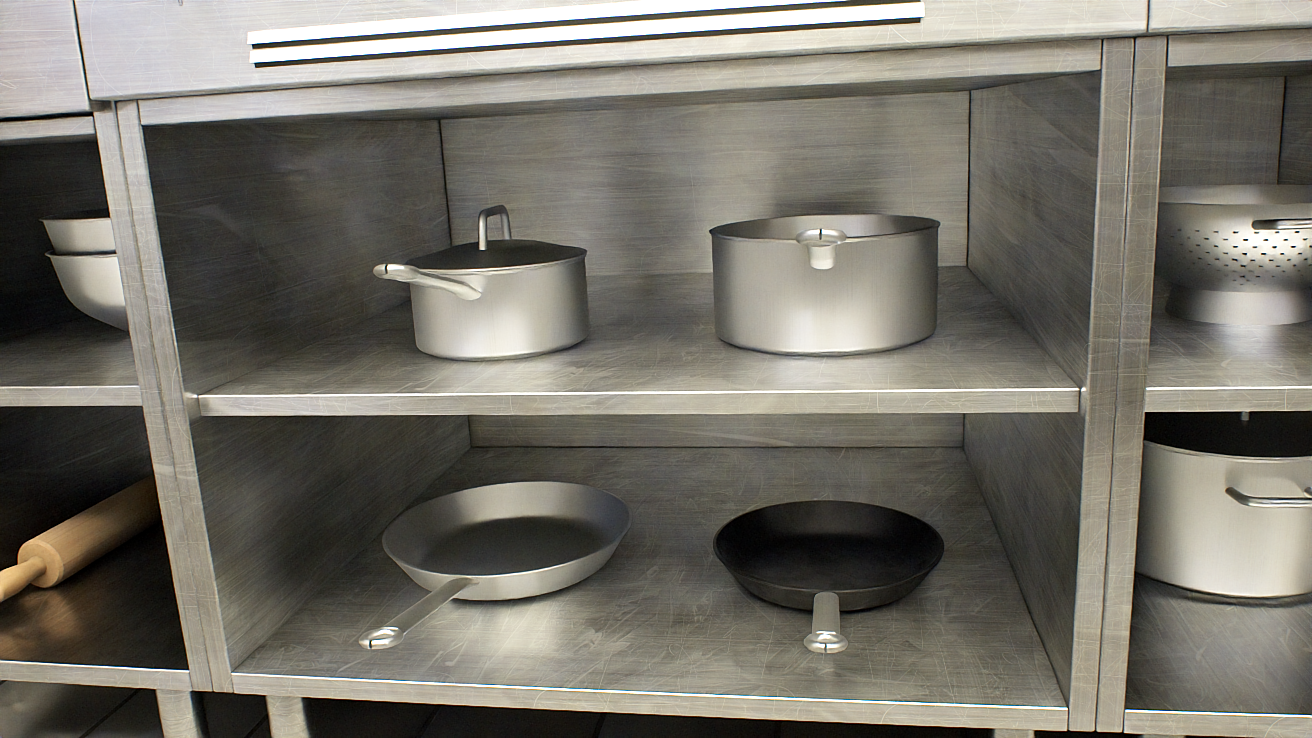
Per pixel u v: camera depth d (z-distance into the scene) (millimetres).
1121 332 769
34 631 1080
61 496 1304
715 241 1002
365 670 969
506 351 995
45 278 1281
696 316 1179
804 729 1138
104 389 946
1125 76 725
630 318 1188
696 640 994
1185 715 832
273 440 1060
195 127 931
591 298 1340
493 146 1520
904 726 1132
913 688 890
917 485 1372
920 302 960
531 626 1040
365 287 1276
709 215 1493
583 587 1122
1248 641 933
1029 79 904
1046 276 923
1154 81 723
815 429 1544
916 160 1428
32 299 1259
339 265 1208
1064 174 847
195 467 928
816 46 726
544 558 1190
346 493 1219
